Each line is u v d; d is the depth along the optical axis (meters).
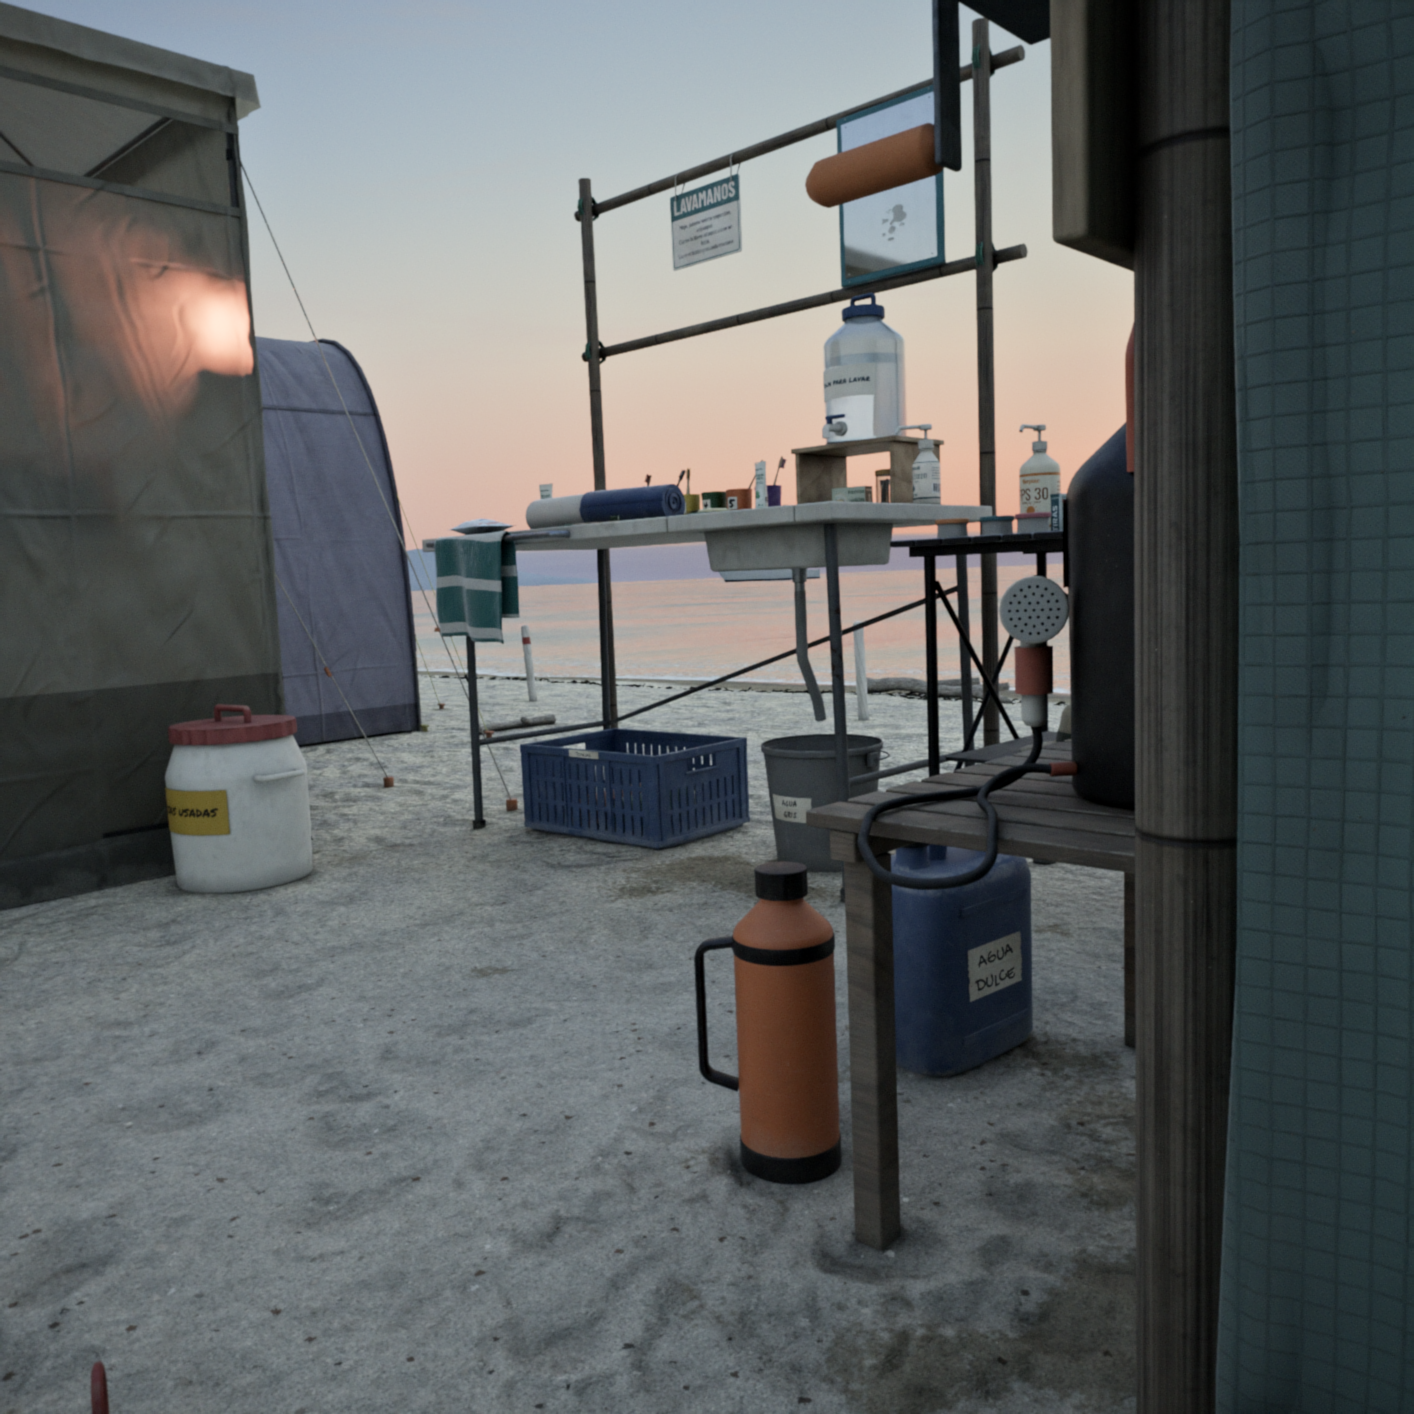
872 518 2.346
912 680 7.152
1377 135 0.230
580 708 6.297
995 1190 1.262
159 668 2.844
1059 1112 1.435
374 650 5.409
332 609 5.259
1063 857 0.944
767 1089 1.283
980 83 2.603
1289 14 0.232
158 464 2.828
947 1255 1.143
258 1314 1.097
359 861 2.929
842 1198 1.258
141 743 2.816
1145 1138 0.593
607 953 2.122
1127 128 0.556
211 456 2.917
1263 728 0.255
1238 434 0.254
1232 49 0.242
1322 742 0.248
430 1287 1.129
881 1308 1.068
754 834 3.049
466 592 2.959
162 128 3.226
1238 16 0.240
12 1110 1.564
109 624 2.747
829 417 2.655
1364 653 0.243
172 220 2.841
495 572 2.881
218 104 2.903
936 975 1.517
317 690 5.215
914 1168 1.315
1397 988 0.245
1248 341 0.247
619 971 2.021
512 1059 1.664
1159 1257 0.590
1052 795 1.161
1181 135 0.525
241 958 2.182
